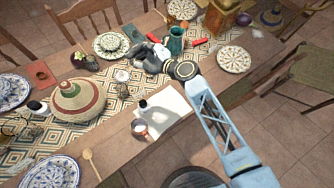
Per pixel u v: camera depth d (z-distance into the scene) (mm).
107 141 1035
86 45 1296
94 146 1022
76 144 1023
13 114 1075
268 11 1743
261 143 1831
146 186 1617
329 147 1863
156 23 1422
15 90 1125
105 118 1086
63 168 967
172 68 601
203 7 1507
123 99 1142
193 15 1450
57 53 1253
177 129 1834
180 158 1723
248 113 1952
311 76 1644
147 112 1110
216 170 1702
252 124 1904
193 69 560
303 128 1922
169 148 1753
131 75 1217
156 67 645
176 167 1690
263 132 1877
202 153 1753
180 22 1440
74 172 952
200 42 1334
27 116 1073
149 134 1062
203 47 1350
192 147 1770
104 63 1246
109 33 1273
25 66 1191
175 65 602
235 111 1953
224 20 1242
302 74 1649
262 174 397
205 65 1288
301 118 1965
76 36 2235
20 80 1141
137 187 1611
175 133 1818
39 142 1020
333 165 1800
